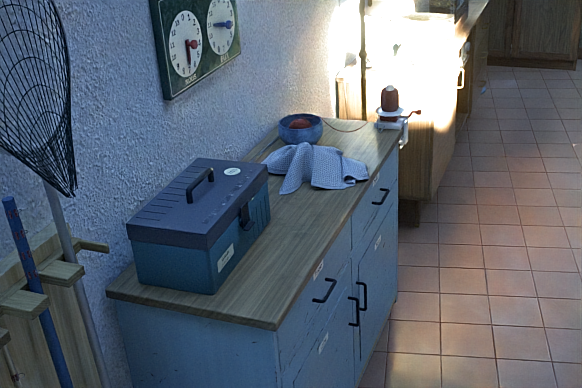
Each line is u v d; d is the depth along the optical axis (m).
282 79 2.674
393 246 2.713
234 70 2.295
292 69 2.755
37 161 1.377
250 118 2.451
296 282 1.721
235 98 2.325
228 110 2.289
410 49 3.116
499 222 3.527
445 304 2.962
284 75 2.687
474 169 4.066
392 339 2.782
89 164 1.658
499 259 3.237
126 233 1.833
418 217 3.504
